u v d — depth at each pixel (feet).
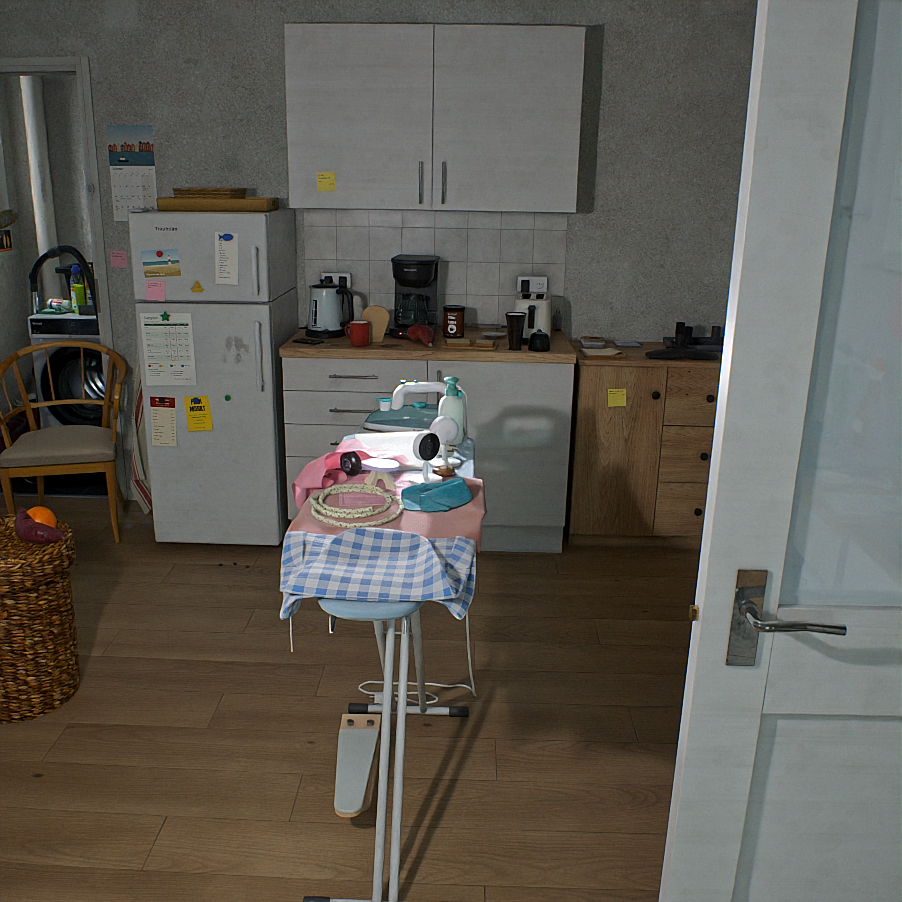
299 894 6.628
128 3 12.375
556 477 12.284
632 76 12.458
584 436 12.475
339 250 13.302
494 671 9.730
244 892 6.633
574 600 11.399
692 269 13.238
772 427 3.748
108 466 12.512
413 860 6.990
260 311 11.584
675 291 13.344
